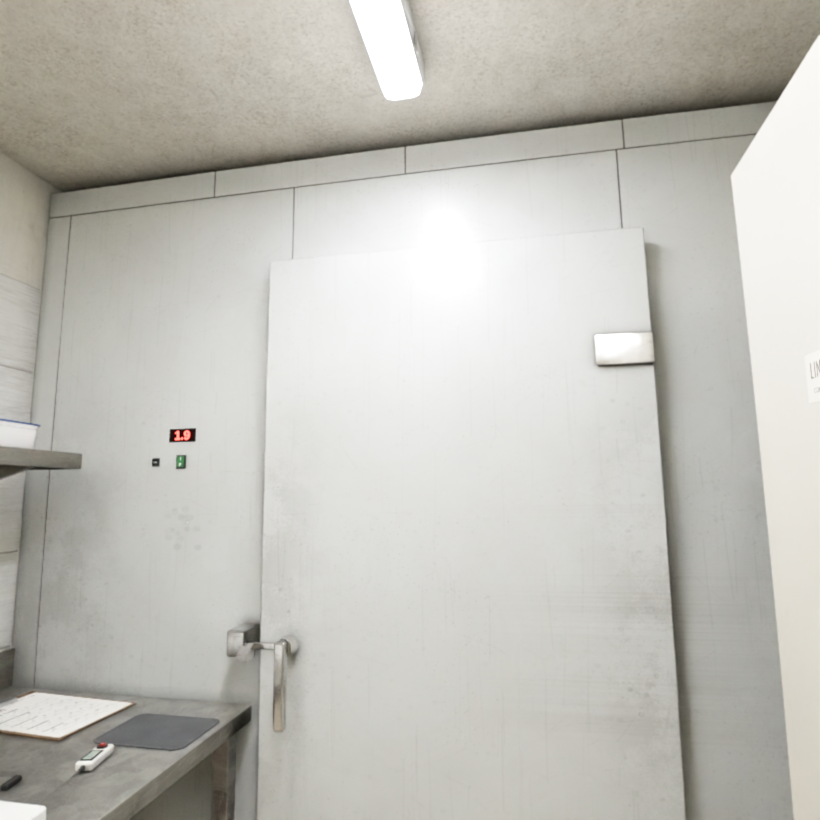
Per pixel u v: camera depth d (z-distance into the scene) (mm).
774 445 824
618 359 1274
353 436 1379
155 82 1327
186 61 1264
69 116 1440
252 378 1525
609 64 1289
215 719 1274
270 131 1516
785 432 787
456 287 1383
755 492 1251
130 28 1170
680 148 1393
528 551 1263
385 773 1253
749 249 883
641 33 1201
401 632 1290
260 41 1212
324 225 1550
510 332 1342
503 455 1304
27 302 1654
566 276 1336
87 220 1706
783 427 792
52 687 1508
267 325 1539
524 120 1484
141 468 1550
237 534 1470
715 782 1186
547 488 1275
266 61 1269
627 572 1218
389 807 1241
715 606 1234
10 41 1195
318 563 1350
